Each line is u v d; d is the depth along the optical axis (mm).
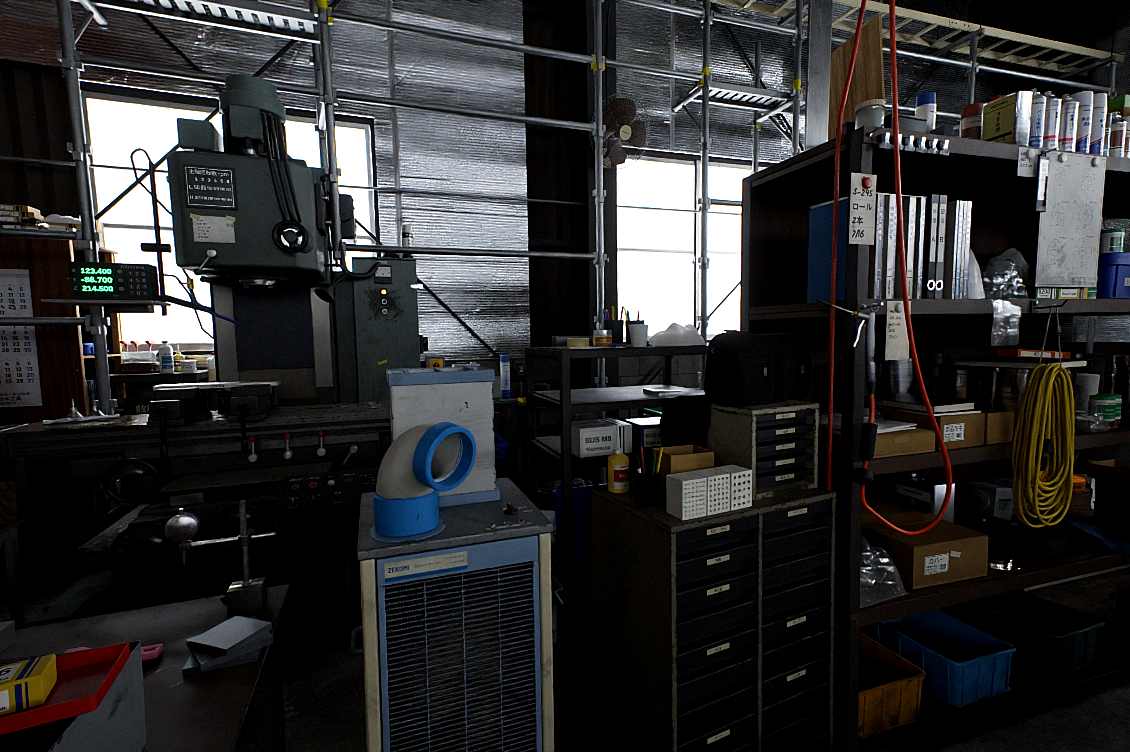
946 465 1597
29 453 2361
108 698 721
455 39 3348
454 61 4408
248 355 3136
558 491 2281
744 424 1575
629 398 1983
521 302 4734
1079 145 1892
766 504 1534
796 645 1612
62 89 3700
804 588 1612
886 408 1940
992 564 1975
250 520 2215
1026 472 1793
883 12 4811
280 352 3189
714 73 5216
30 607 2950
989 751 1843
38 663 693
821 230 1756
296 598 2408
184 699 917
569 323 4998
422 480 1132
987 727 1949
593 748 1855
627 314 2273
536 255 3603
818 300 1544
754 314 2011
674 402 1848
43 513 3230
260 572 2352
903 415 1873
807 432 1692
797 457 1647
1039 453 1770
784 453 1653
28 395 3163
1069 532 2249
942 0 6102
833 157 1671
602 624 1714
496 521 1307
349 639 2468
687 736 1467
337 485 2321
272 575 2369
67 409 3230
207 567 2285
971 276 1794
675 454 1686
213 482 2369
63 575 2129
